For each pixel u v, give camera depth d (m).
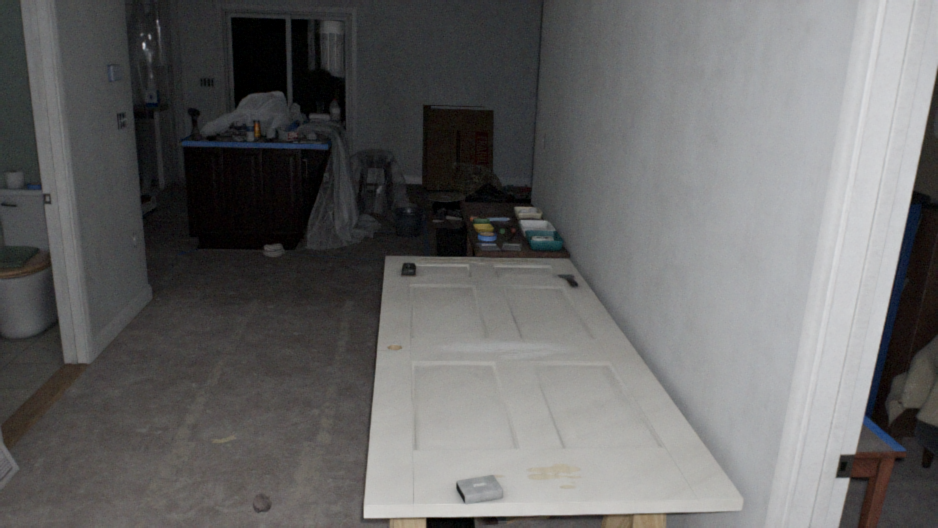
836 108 1.487
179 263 5.858
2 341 4.296
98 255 4.191
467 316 2.903
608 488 1.809
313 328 4.683
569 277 3.406
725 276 1.999
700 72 2.184
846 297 1.492
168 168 8.707
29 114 4.540
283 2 8.654
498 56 9.029
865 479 3.245
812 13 1.577
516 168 9.453
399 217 6.824
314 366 4.152
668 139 2.446
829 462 1.594
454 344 2.626
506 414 2.164
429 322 2.827
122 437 3.346
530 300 3.110
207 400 3.720
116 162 4.436
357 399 3.798
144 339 4.411
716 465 1.925
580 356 2.567
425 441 2.001
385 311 2.912
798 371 1.590
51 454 3.184
